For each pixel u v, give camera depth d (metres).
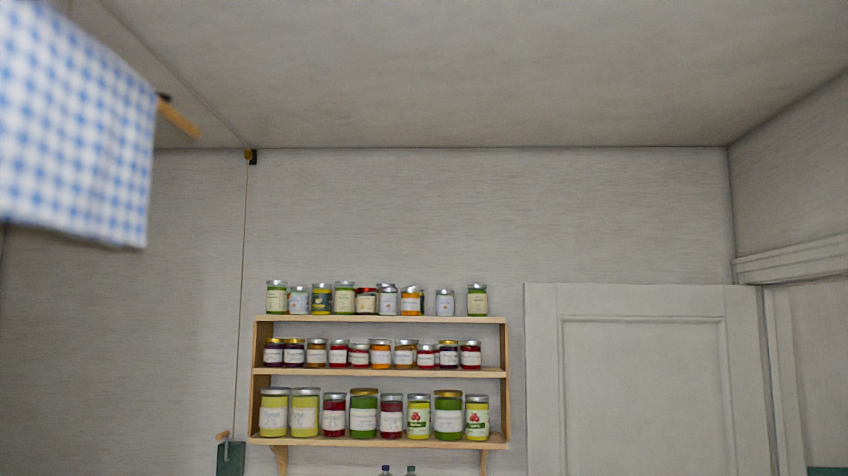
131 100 0.936
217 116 1.875
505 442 1.848
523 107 1.804
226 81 1.633
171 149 2.279
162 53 1.467
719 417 1.899
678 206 2.145
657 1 1.210
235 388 2.074
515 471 2.020
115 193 0.898
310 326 2.138
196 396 2.116
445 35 1.361
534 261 2.137
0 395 2.152
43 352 2.171
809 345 2.041
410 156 2.227
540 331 1.941
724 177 2.154
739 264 2.042
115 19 1.305
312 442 1.857
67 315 2.190
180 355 2.144
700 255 2.111
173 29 1.347
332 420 1.889
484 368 2.009
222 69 1.556
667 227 2.134
